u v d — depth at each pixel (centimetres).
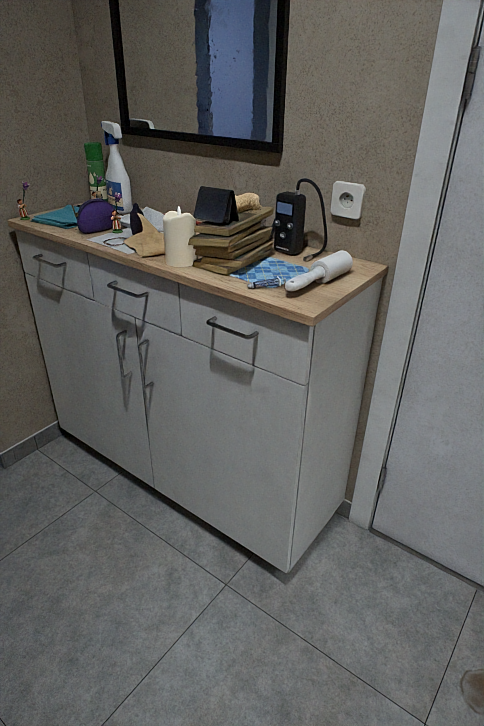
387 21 98.8
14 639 129.0
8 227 155.2
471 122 97.1
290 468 119.4
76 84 157.5
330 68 109.5
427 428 132.9
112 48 145.1
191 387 130.3
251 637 130.8
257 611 137.2
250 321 107.3
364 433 147.4
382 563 151.1
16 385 176.7
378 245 120.1
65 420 188.4
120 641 129.2
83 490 175.2
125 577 145.7
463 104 96.7
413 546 153.8
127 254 124.6
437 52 94.5
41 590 141.4
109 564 149.4
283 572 148.0
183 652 127.1
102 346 149.3
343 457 147.0
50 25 144.7
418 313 121.0
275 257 124.3
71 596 140.0
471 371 118.7
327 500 148.3
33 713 114.0
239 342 112.1
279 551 137.0
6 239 155.9
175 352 128.3
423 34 95.9
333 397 122.3
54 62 149.4
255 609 137.7
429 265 114.5
